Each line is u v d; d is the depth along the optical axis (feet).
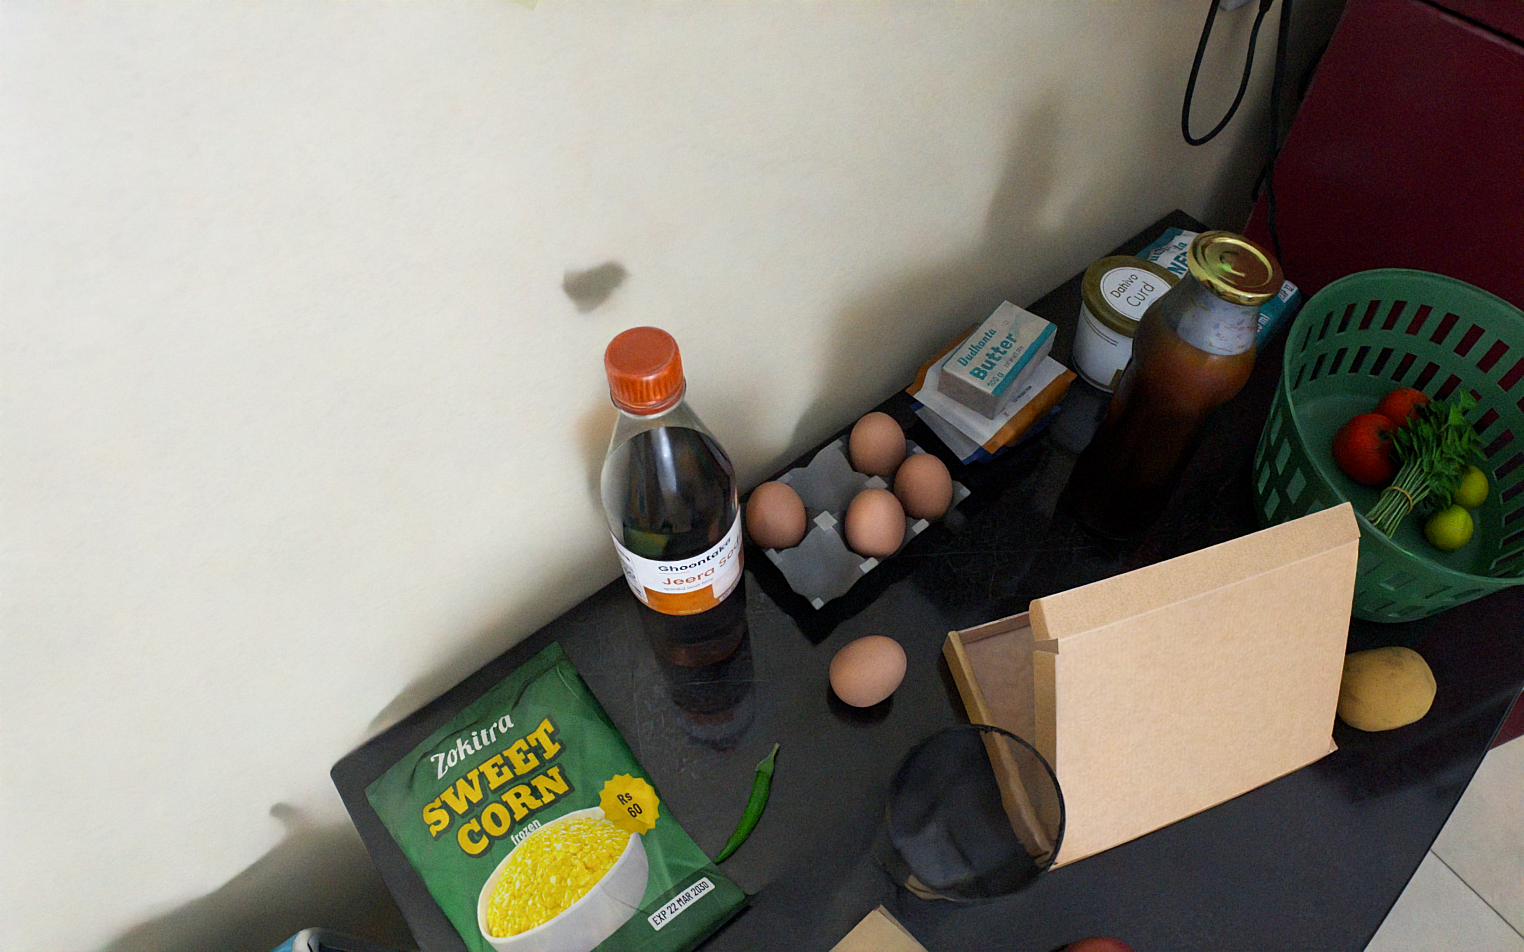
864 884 1.565
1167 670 1.376
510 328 1.275
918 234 1.834
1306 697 1.486
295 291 0.988
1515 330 1.866
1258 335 2.218
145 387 0.924
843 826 1.632
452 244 1.102
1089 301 2.067
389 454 1.279
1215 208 3.061
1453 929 3.718
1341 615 1.436
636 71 1.097
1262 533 1.370
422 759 1.642
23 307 0.763
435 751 1.651
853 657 1.682
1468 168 2.021
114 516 1.002
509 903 1.425
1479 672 1.728
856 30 1.293
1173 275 2.118
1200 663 1.389
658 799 1.567
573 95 1.062
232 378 1.004
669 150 1.234
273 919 2.014
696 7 1.080
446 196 1.044
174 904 1.666
